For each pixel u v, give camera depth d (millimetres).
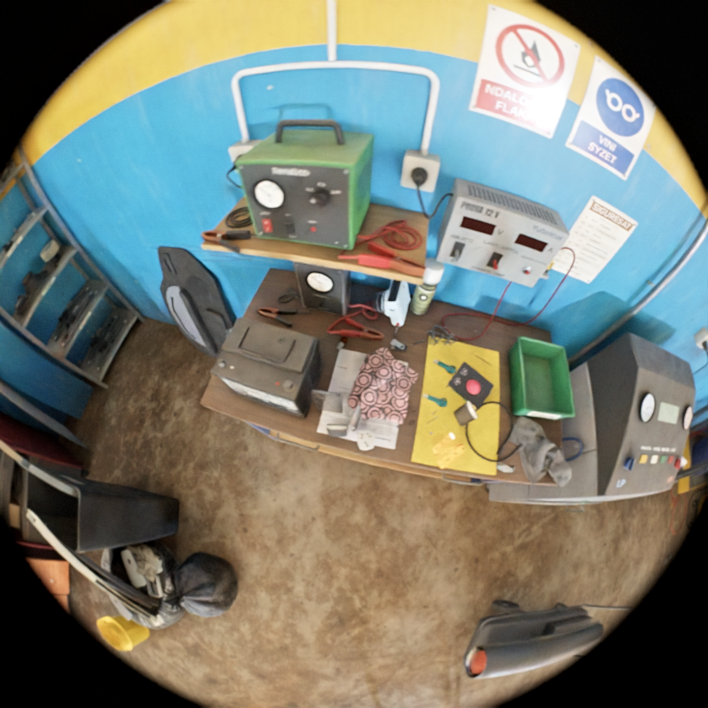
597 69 174
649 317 620
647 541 903
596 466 581
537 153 418
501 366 812
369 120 478
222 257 1033
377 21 273
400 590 1069
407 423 723
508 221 499
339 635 926
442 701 577
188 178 697
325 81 411
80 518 537
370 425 720
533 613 787
